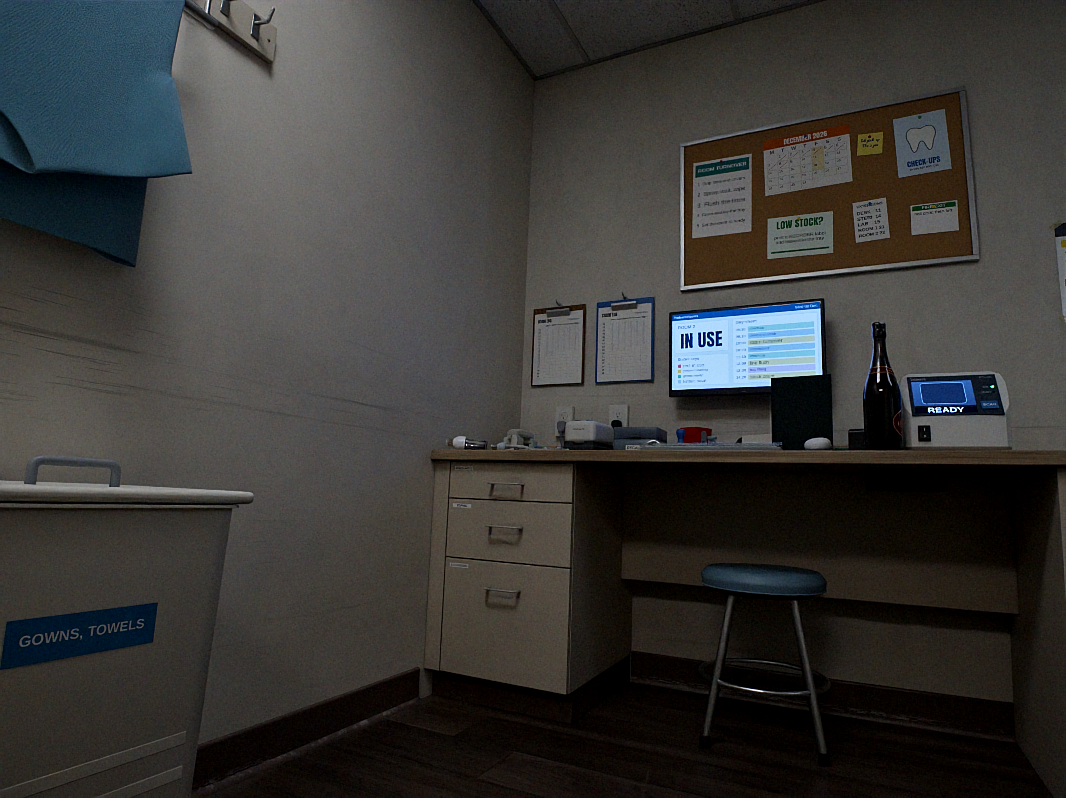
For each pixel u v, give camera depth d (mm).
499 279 2441
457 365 2162
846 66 2179
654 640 2193
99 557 742
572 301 2531
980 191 1939
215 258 1341
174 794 823
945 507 1756
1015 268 1869
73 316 1086
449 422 2109
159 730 806
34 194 976
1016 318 1850
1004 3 1979
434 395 2038
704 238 2308
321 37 1634
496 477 1918
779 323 2067
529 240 2665
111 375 1141
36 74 944
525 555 1837
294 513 1512
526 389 2567
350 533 1678
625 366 2374
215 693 1305
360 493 1718
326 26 1651
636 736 1680
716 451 1609
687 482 2093
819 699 1930
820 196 2144
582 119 2635
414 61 1994
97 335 1121
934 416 1480
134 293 1183
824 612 1969
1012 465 1330
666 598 2196
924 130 2023
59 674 701
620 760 1521
